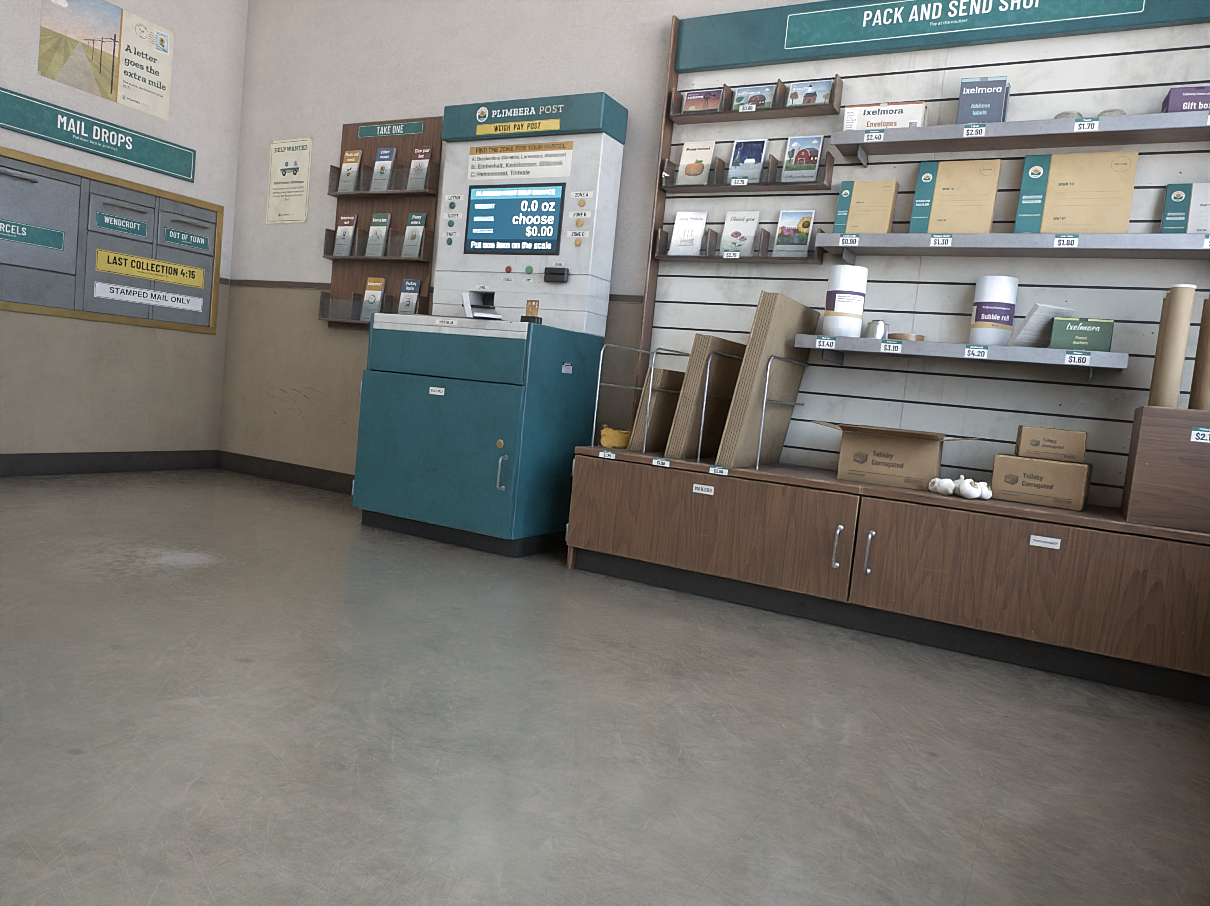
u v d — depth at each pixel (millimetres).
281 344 4382
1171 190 2499
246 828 1156
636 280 3403
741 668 2063
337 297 4169
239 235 4521
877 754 1622
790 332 2797
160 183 4165
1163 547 2128
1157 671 2178
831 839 1283
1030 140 2628
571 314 3318
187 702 1546
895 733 1739
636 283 3404
